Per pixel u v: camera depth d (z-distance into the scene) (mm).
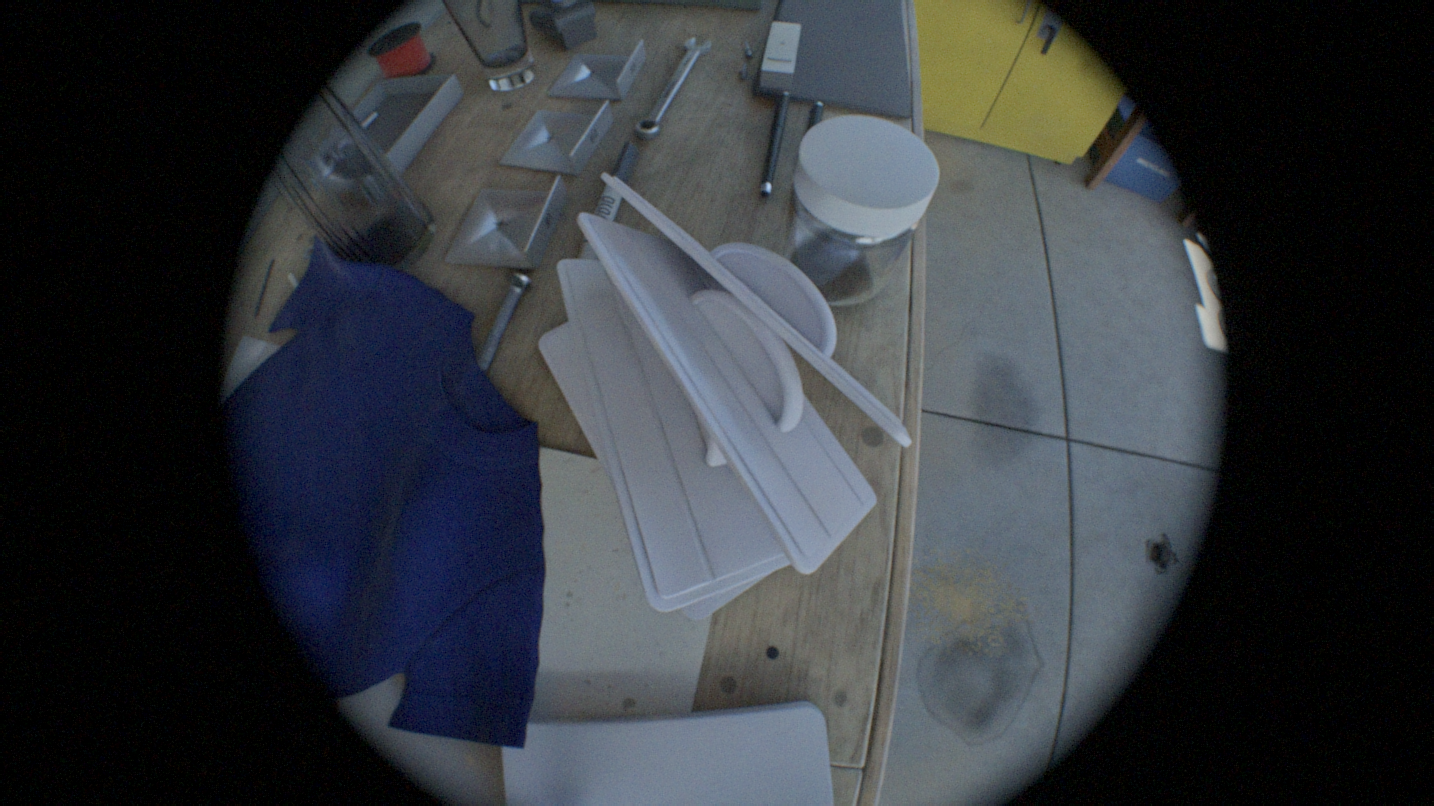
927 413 1232
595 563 244
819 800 192
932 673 975
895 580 242
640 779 194
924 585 1054
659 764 197
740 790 193
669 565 189
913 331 305
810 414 263
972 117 1535
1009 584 1049
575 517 254
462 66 444
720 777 196
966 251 1459
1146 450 1179
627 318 259
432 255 334
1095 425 1213
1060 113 1405
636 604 236
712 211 347
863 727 213
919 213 232
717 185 359
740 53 439
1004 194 1573
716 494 218
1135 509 1112
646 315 206
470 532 245
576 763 196
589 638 229
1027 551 1080
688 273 272
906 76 421
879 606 237
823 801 191
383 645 213
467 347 293
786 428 221
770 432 213
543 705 215
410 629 218
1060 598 1030
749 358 232
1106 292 1402
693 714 211
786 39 407
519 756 195
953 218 1518
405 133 363
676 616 234
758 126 389
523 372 293
